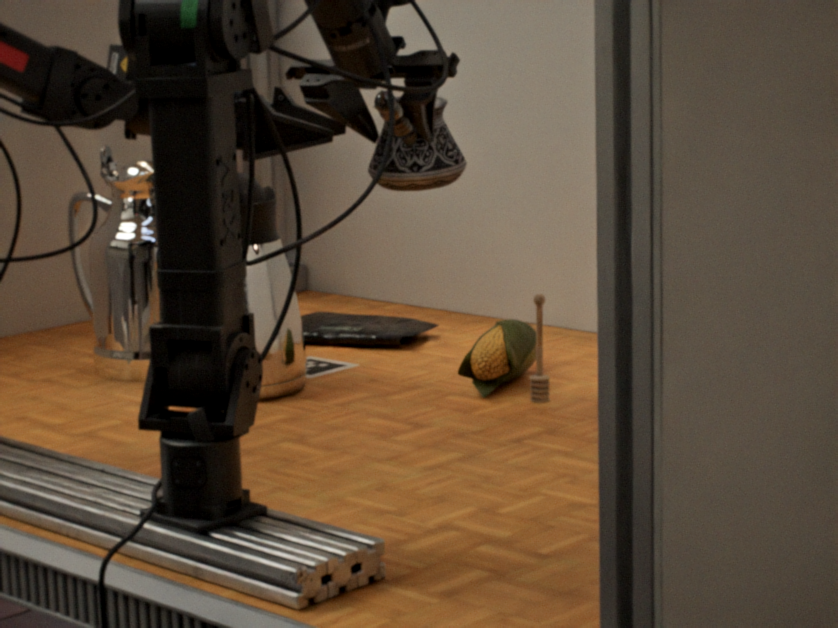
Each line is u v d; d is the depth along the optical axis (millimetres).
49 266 2318
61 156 2312
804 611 1175
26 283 2295
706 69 1030
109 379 2032
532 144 2227
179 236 1379
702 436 1068
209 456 1386
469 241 2322
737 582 1113
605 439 1066
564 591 1322
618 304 1046
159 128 1366
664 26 997
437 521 1494
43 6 2268
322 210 2496
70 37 2302
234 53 1349
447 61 1641
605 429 1065
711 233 1051
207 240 1372
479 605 1299
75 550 1451
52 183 2307
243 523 1401
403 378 1998
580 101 2167
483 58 2259
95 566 1414
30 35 2259
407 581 1353
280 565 1303
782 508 1142
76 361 2128
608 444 1065
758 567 1129
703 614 1090
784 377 1126
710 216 1049
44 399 1947
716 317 1065
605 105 1028
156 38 1348
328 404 1892
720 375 1074
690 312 1045
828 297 1154
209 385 1391
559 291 2235
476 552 1414
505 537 1448
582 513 1504
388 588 1339
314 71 1718
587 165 2175
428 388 1950
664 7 995
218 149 1367
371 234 2439
